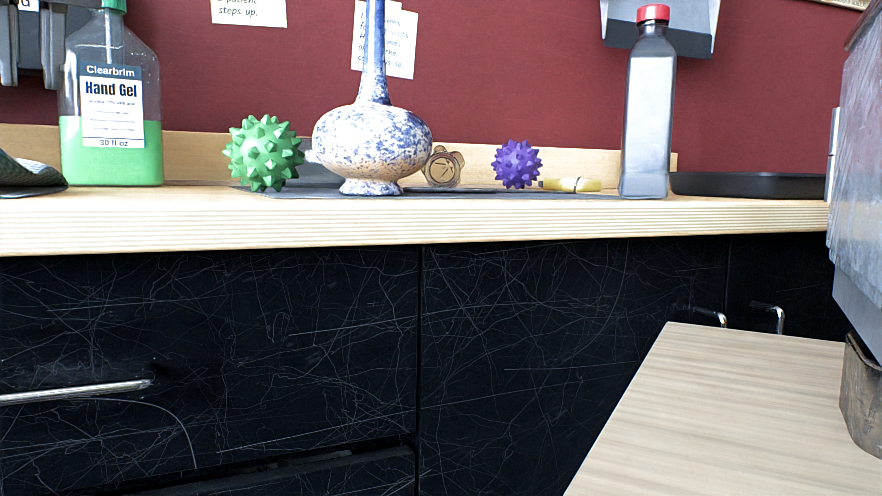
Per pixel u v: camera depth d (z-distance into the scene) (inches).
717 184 28.47
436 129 38.60
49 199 15.20
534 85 41.15
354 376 19.00
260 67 33.82
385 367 19.40
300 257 17.85
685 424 13.27
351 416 19.12
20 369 15.29
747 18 48.40
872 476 11.09
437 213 18.18
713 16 42.79
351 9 35.49
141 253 16.20
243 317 17.39
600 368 23.07
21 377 15.32
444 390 20.39
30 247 14.04
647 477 10.88
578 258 22.01
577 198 22.23
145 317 16.33
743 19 48.24
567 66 42.04
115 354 16.14
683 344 19.68
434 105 38.35
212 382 17.25
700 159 48.17
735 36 48.11
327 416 18.80
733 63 48.37
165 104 32.10
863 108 12.83
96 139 24.69
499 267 20.69
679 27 41.86
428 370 20.05
